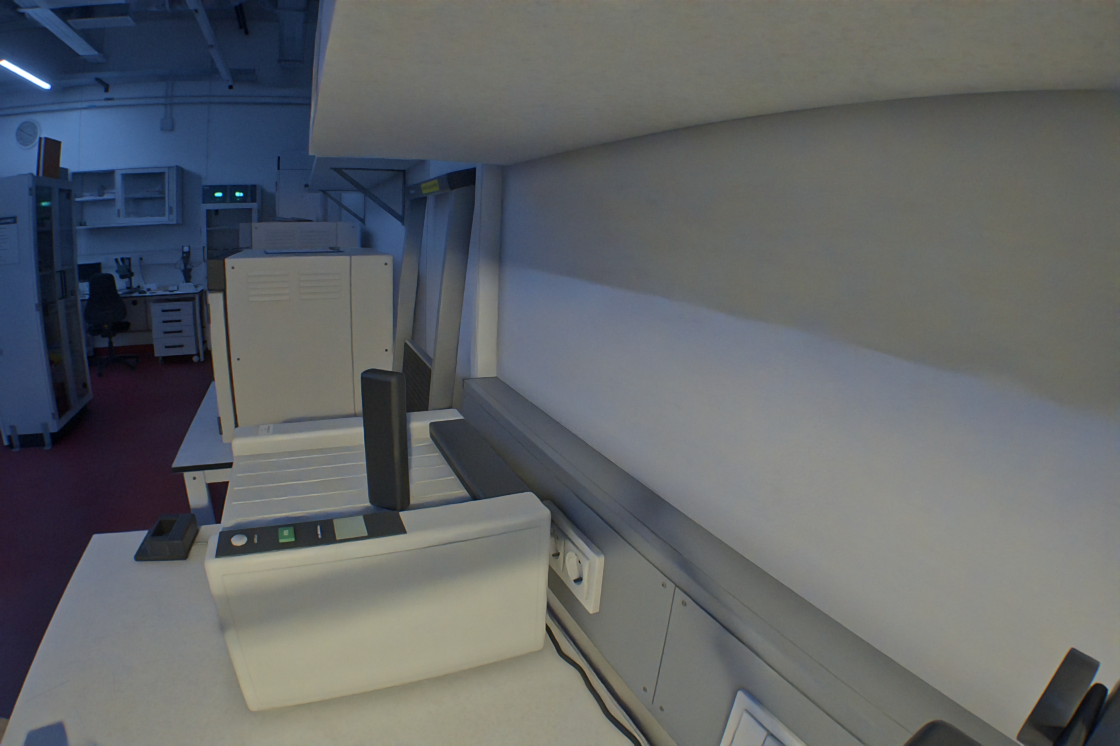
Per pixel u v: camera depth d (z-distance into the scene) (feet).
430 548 1.666
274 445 2.300
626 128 1.703
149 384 13.801
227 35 15.828
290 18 11.993
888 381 1.092
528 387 2.903
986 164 0.838
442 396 3.459
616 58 0.987
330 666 1.597
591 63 1.031
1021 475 0.820
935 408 0.990
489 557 1.776
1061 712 0.246
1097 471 0.686
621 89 1.221
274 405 4.591
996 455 0.868
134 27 14.120
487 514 1.796
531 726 1.646
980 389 0.898
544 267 2.635
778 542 1.405
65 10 9.424
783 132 1.291
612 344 2.128
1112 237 0.642
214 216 17.312
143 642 1.705
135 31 14.185
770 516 1.431
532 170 2.692
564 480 2.078
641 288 1.929
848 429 1.195
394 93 1.310
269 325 4.416
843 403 1.206
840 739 0.937
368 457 1.874
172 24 14.761
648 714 2.015
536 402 2.821
